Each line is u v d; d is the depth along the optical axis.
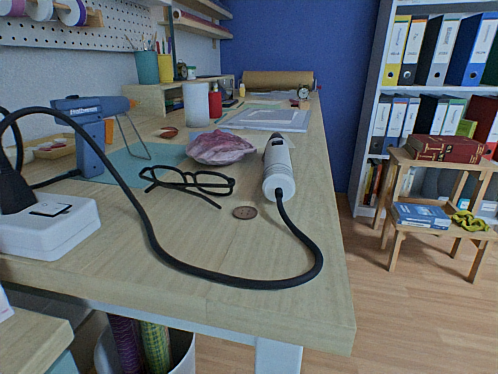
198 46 1.504
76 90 0.746
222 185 0.325
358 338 0.978
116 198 0.358
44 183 0.376
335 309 0.195
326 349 0.195
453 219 1.243
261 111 0.938
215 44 1.722
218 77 1.381
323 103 1.828
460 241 1.327
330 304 0.199
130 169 0.450
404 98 1.438
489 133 1.403
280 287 0.209
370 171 1.641
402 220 1.198
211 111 0.863
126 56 0.933
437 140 1.237
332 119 1.855
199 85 0.701
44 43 0.606
